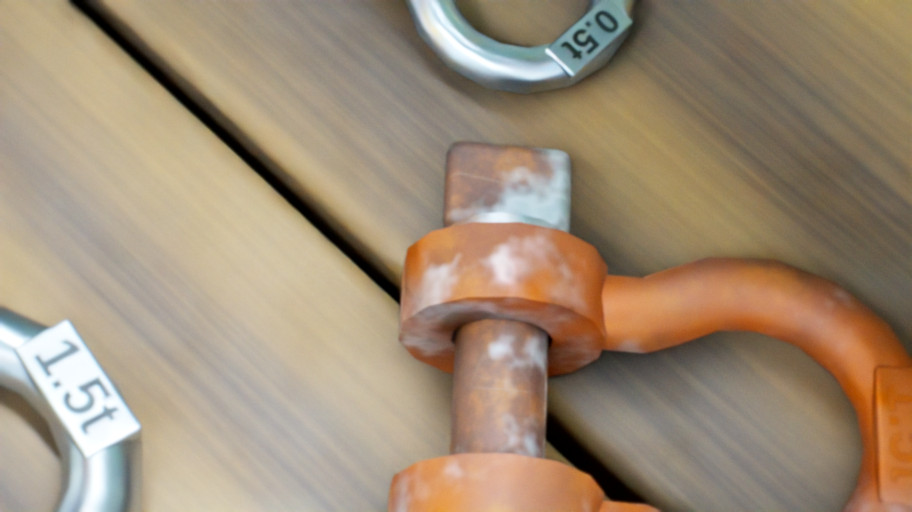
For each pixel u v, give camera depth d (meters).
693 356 0.380
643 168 0.395
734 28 0.407
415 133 0.398
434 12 0.396
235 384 0.378
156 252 0.388
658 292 0.367
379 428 0.375
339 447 0.373
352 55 0.404
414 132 0.398
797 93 0.402
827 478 0.371
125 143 0.397
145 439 0.374
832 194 0.393
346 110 0.400
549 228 0.359
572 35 0.397
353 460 0.372
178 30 0.406
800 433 0.375
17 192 0.393
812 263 0.388
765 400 0.377
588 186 0.394
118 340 0.381
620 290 0.366
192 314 0.383
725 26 0.407
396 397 0.377
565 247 0.359
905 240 0.390
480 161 0.376
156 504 0.369
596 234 0.390
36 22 0.407
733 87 0.402
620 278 0.369
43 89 0.401
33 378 0.364
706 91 0.402
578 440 0.377
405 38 0.406
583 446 0.377
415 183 0.394
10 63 0.404
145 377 0.378
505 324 0.360
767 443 0.374
